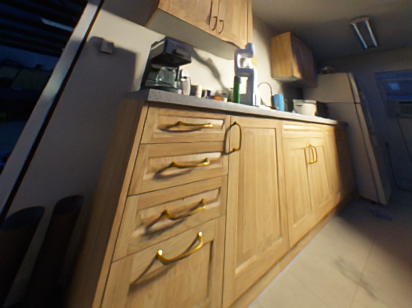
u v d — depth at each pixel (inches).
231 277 22.80
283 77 84.11
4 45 360.00
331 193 51.83
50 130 29.41
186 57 33.69
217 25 48.37
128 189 17.62
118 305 14.90
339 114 86.21
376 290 31.64
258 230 28.15
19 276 23.92
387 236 48.23
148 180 18.85
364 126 77.10
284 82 95.33
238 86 46.43
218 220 23.53
